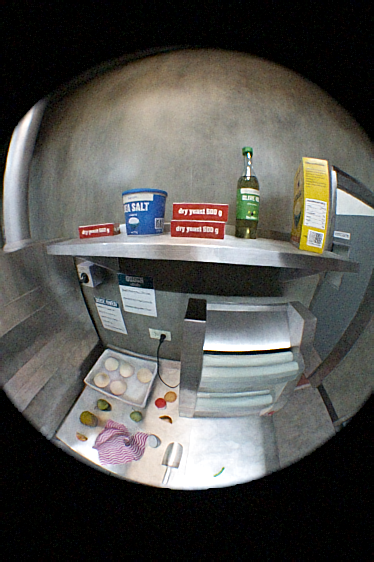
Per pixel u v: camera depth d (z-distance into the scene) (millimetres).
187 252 232
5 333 171
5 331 173
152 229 339
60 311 470
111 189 472
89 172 451
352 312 676
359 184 270
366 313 526
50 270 424
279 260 214
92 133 377
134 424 358
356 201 670
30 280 319
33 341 289
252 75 191
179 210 300
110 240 285
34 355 272
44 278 391
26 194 321
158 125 362
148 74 234
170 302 603
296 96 194
